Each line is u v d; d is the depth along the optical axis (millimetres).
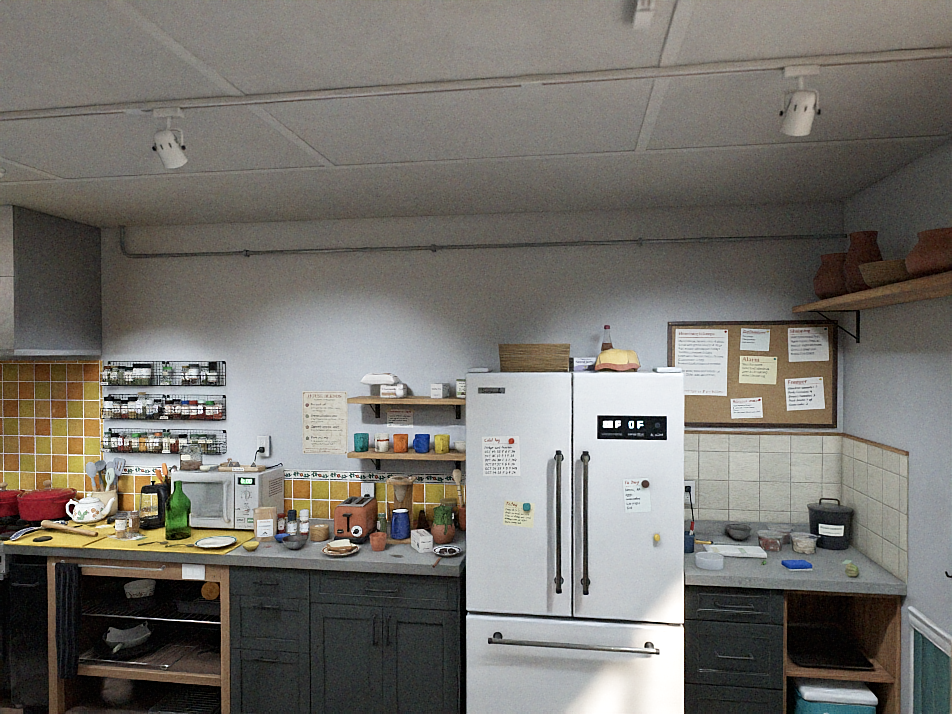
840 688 2769
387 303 3632
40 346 3458
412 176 2795
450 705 2918
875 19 1495
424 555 3026
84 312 3767
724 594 2768
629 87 1871
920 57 1643
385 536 3095
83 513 3556
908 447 2630
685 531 3112
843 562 2906
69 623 3142
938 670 2394
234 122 2144
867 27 1531
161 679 3140
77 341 3714
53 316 3544
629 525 2697
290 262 3717
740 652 2765
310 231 3696
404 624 2952
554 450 2740
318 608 3007
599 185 2951
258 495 3401
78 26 1518
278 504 3628
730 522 3348
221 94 1914
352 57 1679
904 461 2646
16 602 3252
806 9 1451
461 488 3572
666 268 3398
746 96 1939
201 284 3803
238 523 3414
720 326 3349
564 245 3442
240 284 3766
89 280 3806
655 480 2678
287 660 3035
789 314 3308
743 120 2137
